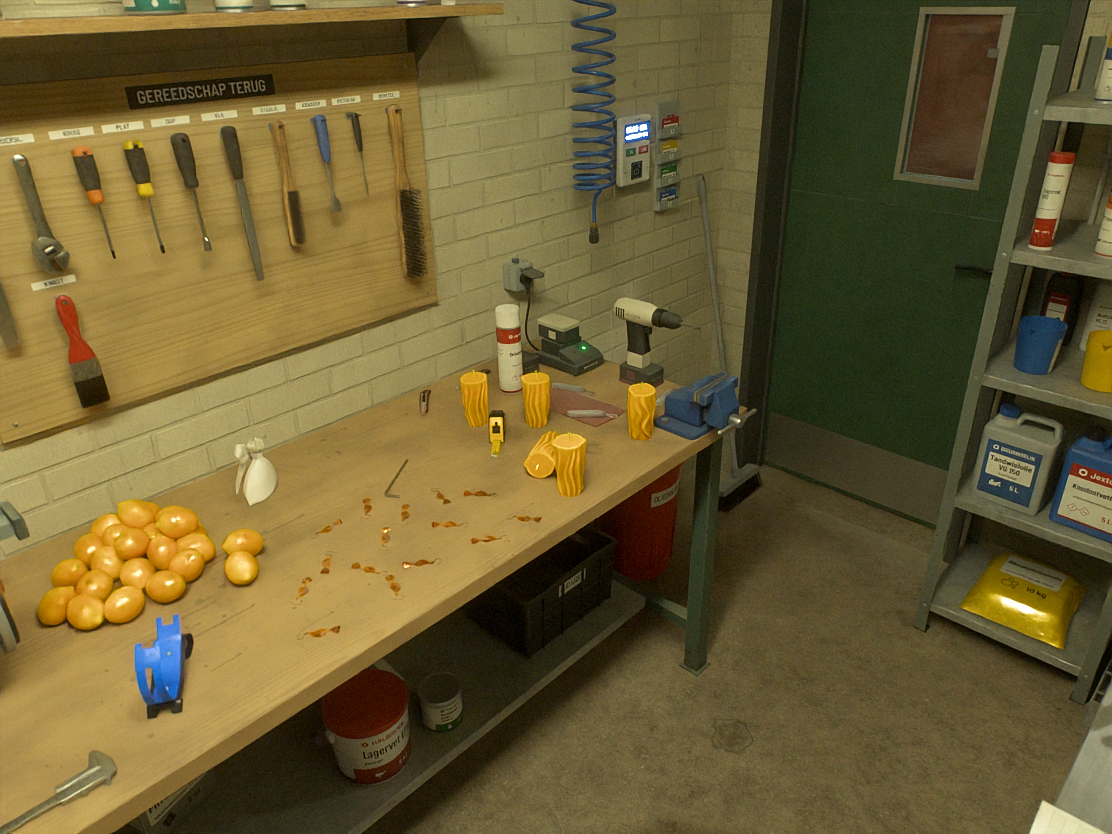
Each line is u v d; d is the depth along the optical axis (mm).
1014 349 2429
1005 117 2537
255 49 1707
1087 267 2019
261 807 1948
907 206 2831
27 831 1104
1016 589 2548
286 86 1758
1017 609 2511
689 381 3372
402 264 2095
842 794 2161
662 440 2022
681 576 2971
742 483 3350
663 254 2976
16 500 1629
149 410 1770
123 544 1547
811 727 2358
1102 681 2418
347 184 1934
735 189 3089
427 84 2036
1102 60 2198
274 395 1982
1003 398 2672
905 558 3040
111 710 1288
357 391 2159
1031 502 2346
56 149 1484
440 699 2092
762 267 3147
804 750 2287
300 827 1900
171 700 1282
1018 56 2458
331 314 2008
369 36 1885
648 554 2887
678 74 2735
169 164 1632
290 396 2015
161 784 1178
